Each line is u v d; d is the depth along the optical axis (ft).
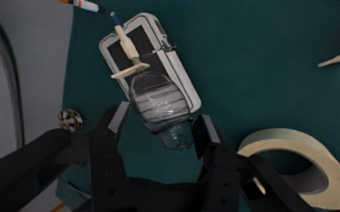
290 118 0.712
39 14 1.363
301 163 0.750
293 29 0.604
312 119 0.674
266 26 0.638
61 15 1.459
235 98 0.789
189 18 0.758
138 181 0.229
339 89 0.606
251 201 0.294
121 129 0.333
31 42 1.420
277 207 0.252
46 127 2.138
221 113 0.845
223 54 0.747
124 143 1.270
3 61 1.117
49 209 3.709
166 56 0.786
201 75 0.824
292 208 0.240
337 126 0.646
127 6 0.874
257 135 0.744
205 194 0.225
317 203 0.663
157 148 1.132
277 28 0.624
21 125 1.466
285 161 0.781
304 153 0.616
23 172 0.198
